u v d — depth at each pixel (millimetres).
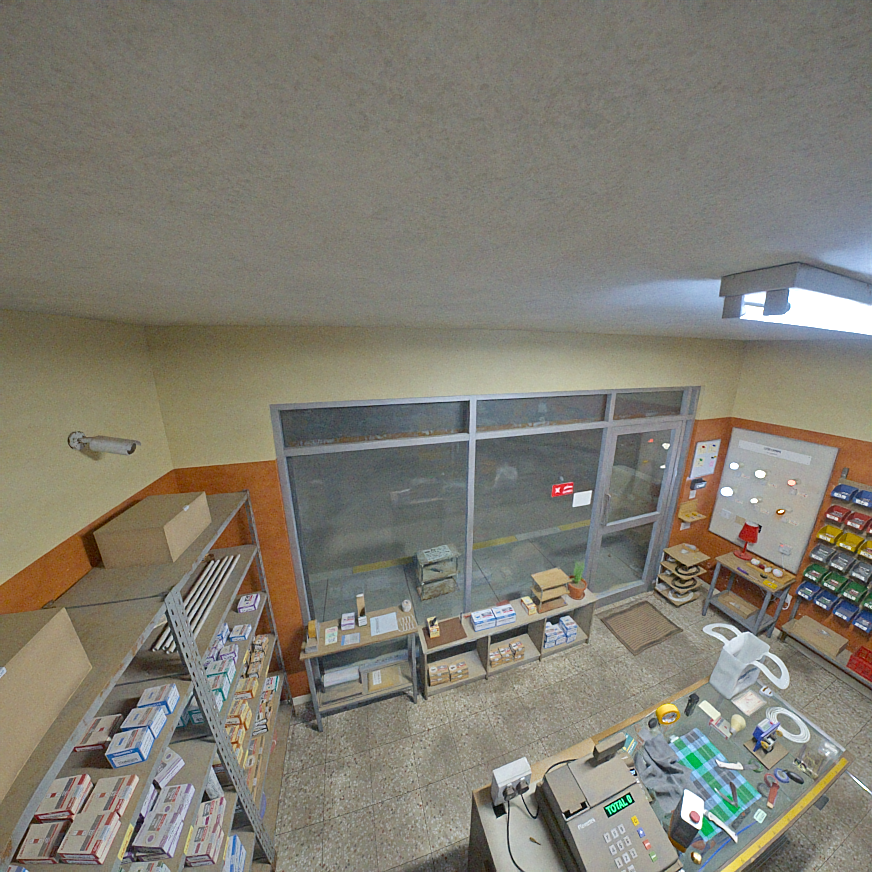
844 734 1763
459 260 526
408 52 151
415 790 1704
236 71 157
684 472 2963
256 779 1372
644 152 230
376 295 831
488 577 3555
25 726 484
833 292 516
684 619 2880
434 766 1825
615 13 127
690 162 238
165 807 830
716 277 597
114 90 158
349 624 2006
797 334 1878
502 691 2289
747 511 2818
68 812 577
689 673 2350
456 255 499
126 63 142
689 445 2893
